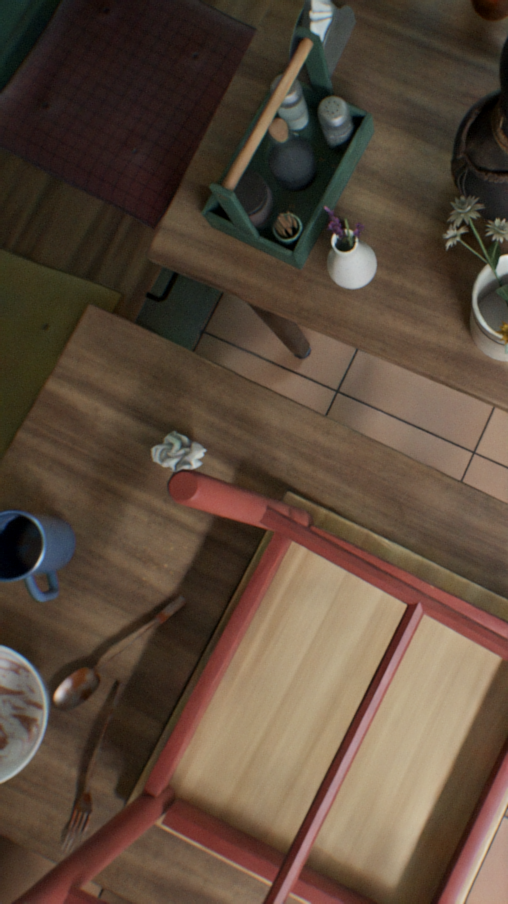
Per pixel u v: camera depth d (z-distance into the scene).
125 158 1.390
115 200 1.395
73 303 1.354
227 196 0.906
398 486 1.046
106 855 0.803
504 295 0.949
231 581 1.029
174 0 1.434
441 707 0.990
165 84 1.411
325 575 1.011
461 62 1.127
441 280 1.084
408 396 1.822
